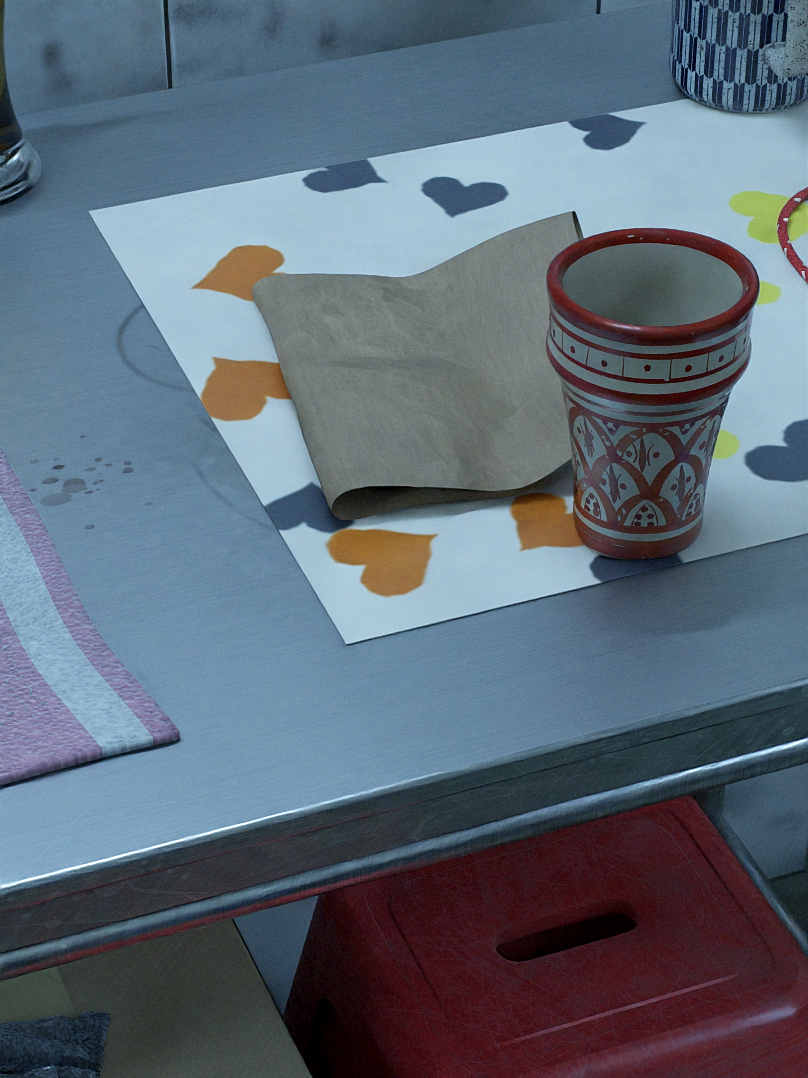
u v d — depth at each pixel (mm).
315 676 1014
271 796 960
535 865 1444
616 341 993
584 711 997
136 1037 1285
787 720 1024
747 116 1372
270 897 1023
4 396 1167
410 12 1466
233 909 1020
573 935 1460
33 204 1302
